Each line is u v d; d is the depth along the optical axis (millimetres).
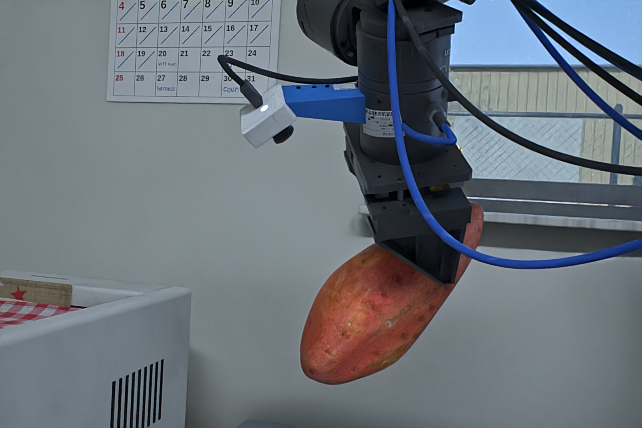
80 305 766
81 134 1017
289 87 441
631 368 807
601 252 301
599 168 307
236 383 952
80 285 772
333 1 442
